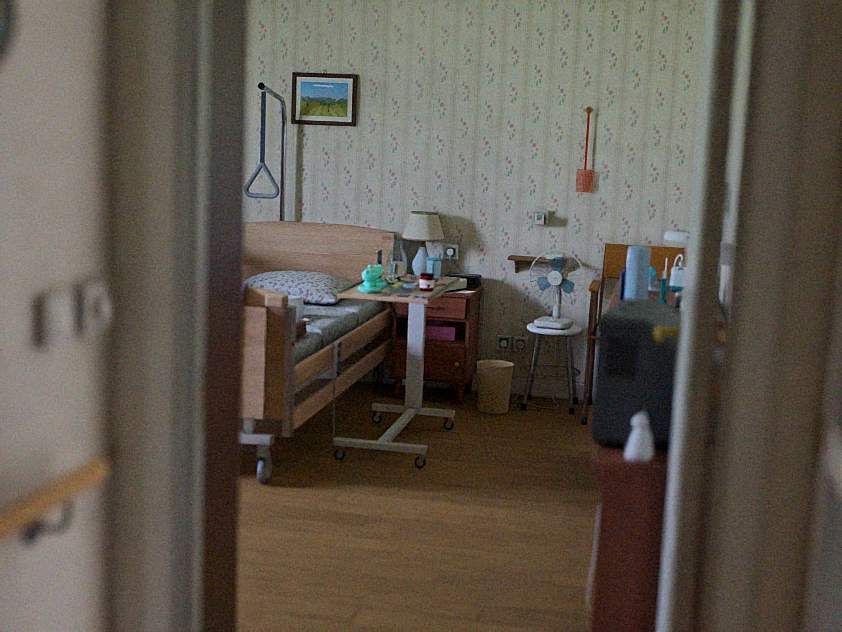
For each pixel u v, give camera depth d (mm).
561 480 5188
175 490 2105
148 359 2070
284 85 6833
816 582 1839
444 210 6758
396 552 4227
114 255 2066
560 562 4197
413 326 5911
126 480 2126
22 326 1789
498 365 6472
